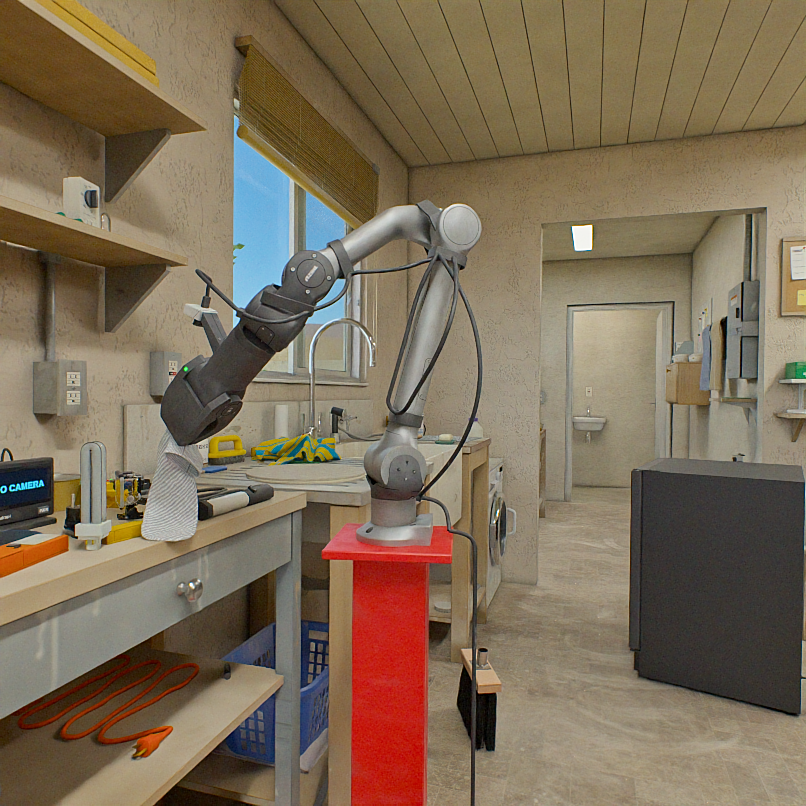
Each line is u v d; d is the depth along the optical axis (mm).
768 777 1776
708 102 2868
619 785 1733
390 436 851
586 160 3422
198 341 1776
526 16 2227
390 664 825
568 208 3455
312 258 795
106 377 1442
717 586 2230
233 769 1503
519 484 3559
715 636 2235
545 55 2482
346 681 1330
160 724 1084
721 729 2029
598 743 1941
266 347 824
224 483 1420
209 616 1845
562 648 2664
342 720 1334
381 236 840
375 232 836
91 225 1199
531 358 3529
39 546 755
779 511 2124
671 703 2197
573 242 5532
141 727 1073
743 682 2188
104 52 1073
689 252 5879
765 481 2146
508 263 3561
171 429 892
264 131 2042
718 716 2111
